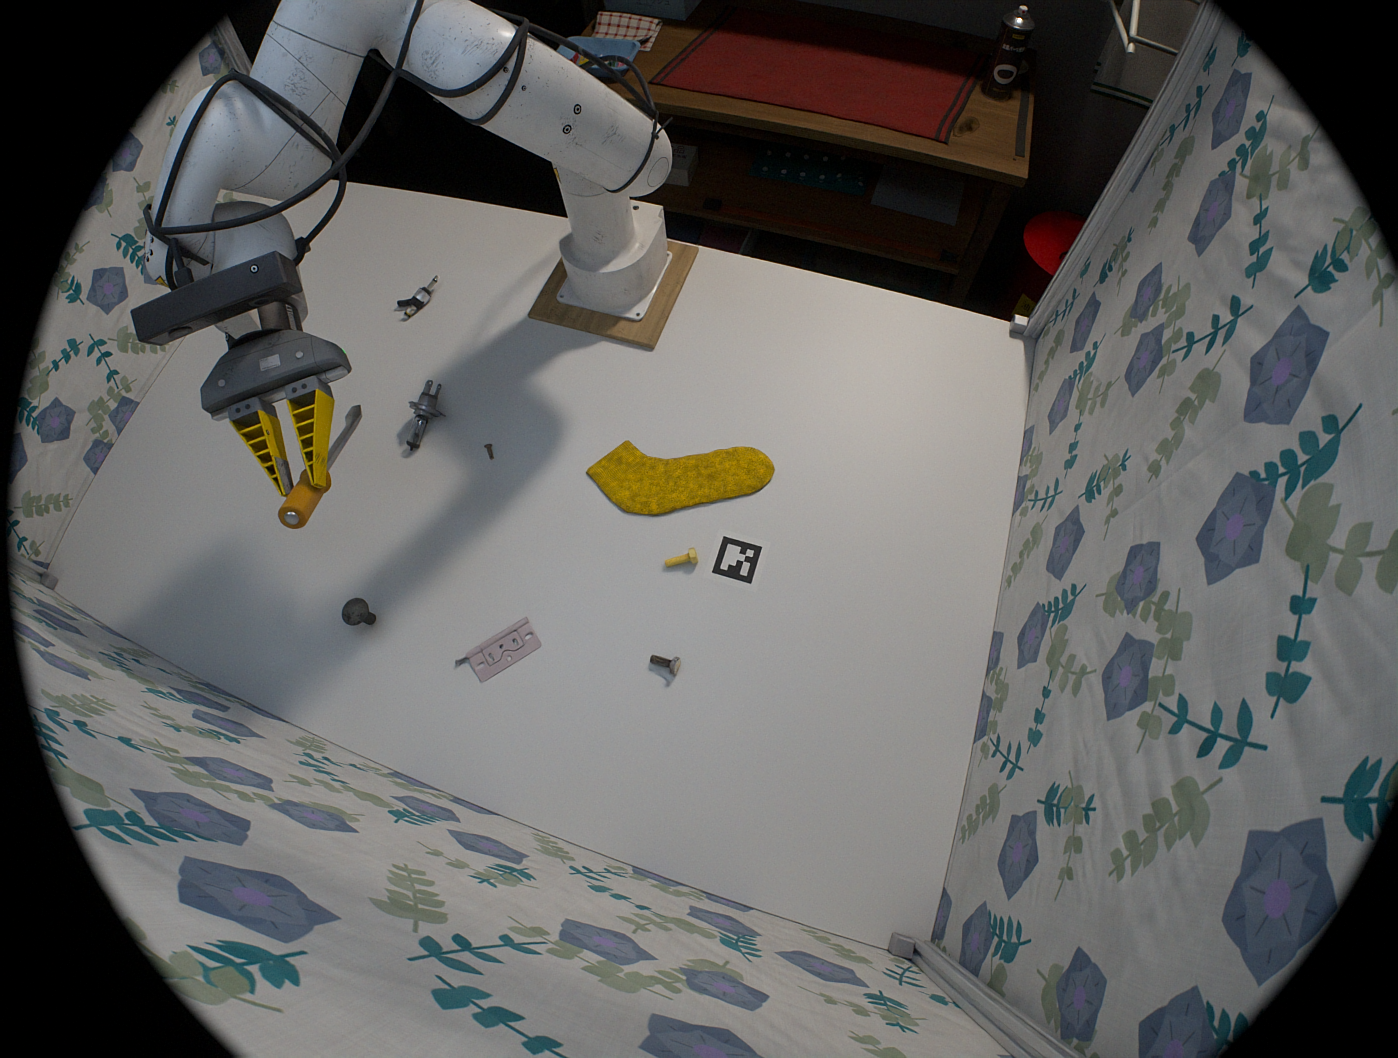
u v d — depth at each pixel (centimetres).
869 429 78.2
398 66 43.0
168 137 71.2
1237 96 39.2
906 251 147.7
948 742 64.0
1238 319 36.1
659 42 132.9
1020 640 59.8
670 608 69.7
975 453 76.7
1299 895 20.0
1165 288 47.6
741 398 80.1
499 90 42.9
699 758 63.7
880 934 57.2
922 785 62.4
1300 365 29.2
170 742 36.8
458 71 41.2
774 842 60.6
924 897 58.4
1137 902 30.4
